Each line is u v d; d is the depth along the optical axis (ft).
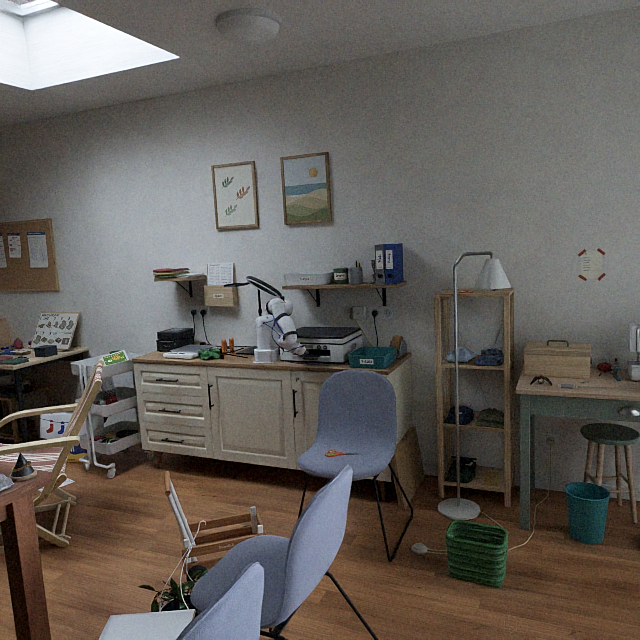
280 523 10.137
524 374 9.910
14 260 15.860
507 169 10.347
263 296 12.829
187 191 13.225
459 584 8.111
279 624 5.526
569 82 9.735
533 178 10.194
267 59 10.886
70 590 8.458
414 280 11.363
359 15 8.966
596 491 9.269
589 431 9.701
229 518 9.251
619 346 10.046
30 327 16.058
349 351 11.082
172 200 13.434
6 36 11.544
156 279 13.081
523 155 10.203
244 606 3.929
